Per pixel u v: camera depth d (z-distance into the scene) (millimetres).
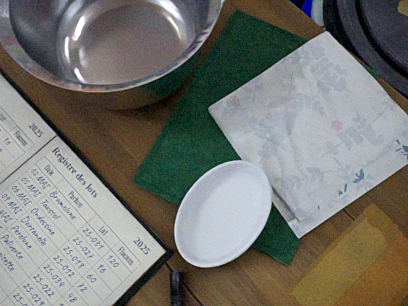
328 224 467
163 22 548
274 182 469
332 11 662
